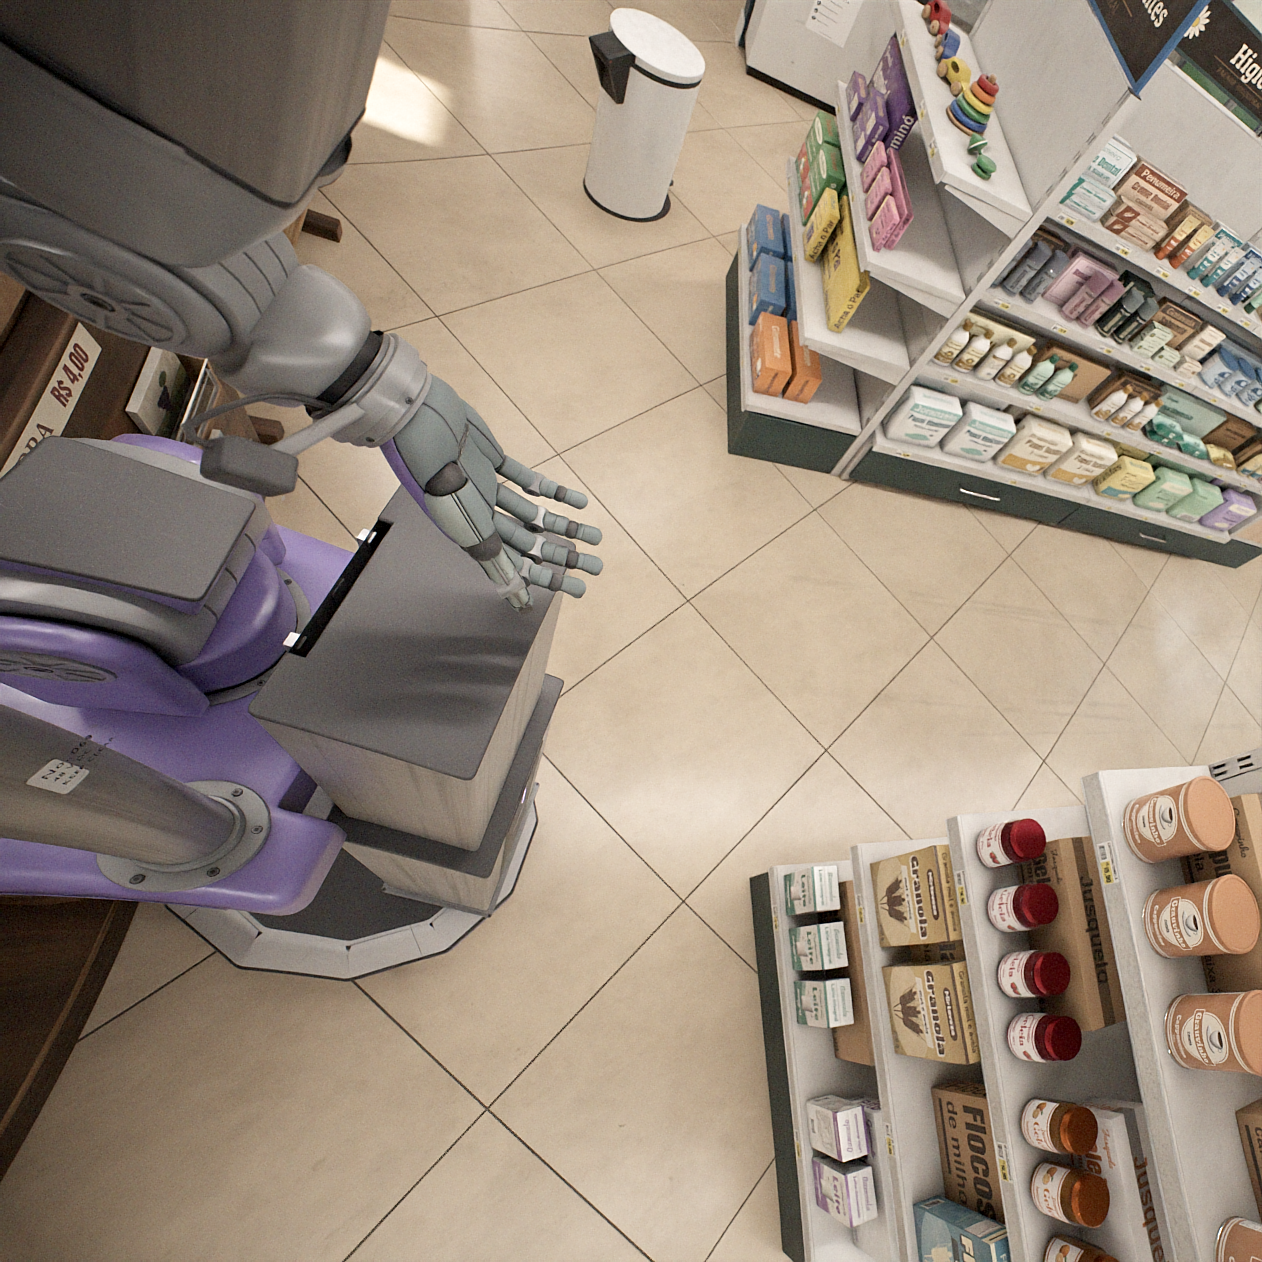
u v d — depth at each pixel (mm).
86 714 538
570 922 1570
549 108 2545
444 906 1249
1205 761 3025
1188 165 1966
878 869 1375
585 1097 1441
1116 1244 944
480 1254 1261
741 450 2336
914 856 1270
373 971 1212
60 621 442
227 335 281
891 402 2223
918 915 1241
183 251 247
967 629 2590
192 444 1068
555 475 1986
